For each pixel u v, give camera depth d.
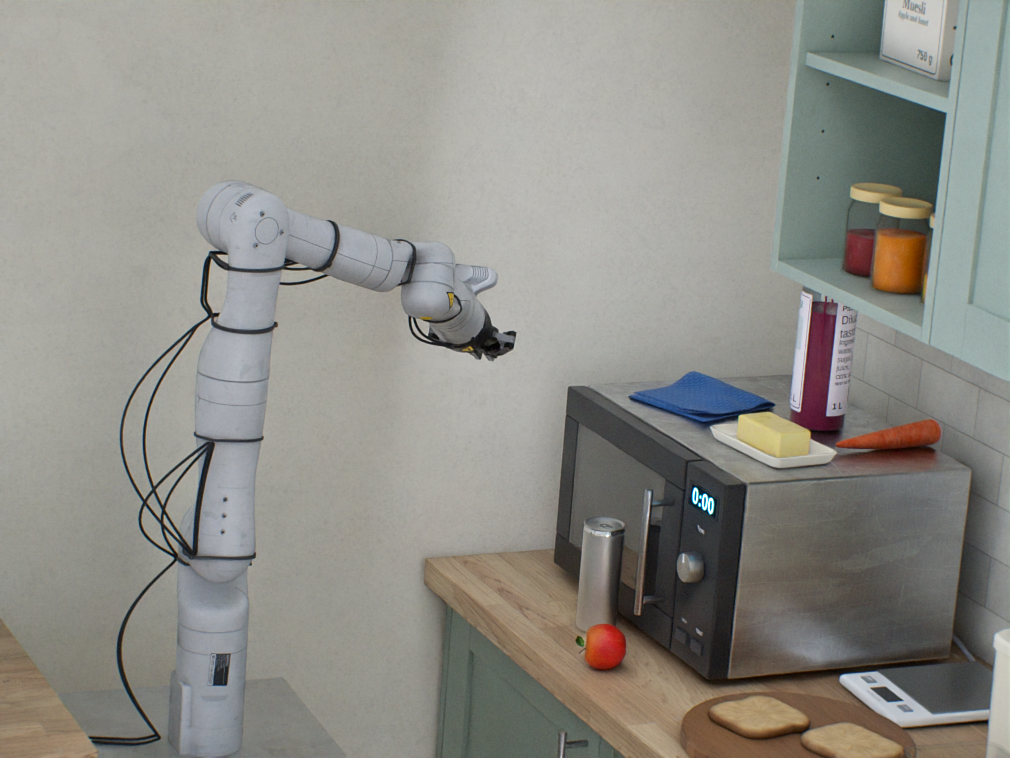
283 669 4.225
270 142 3.992
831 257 3.866
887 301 3.638
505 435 4.273
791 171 3.804
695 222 4.309
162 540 4.088
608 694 3.767
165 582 4.108
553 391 4.287
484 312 3.912
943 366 4.056
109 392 3.994
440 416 4.219
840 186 3.842
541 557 4.294
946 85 3.564
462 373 4.215
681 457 3.847
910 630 3.920
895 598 3.894
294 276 4.062
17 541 3.997
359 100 4.030
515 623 4.006
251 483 3.604
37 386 3.947
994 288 3.381
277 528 4.159
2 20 3.788
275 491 4.141
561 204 4.207
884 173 3.865
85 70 3.853
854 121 3.823
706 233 4.322
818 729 3.606
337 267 3.640
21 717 3.546
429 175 4.106
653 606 3.939
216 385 3.557
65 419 3.977
